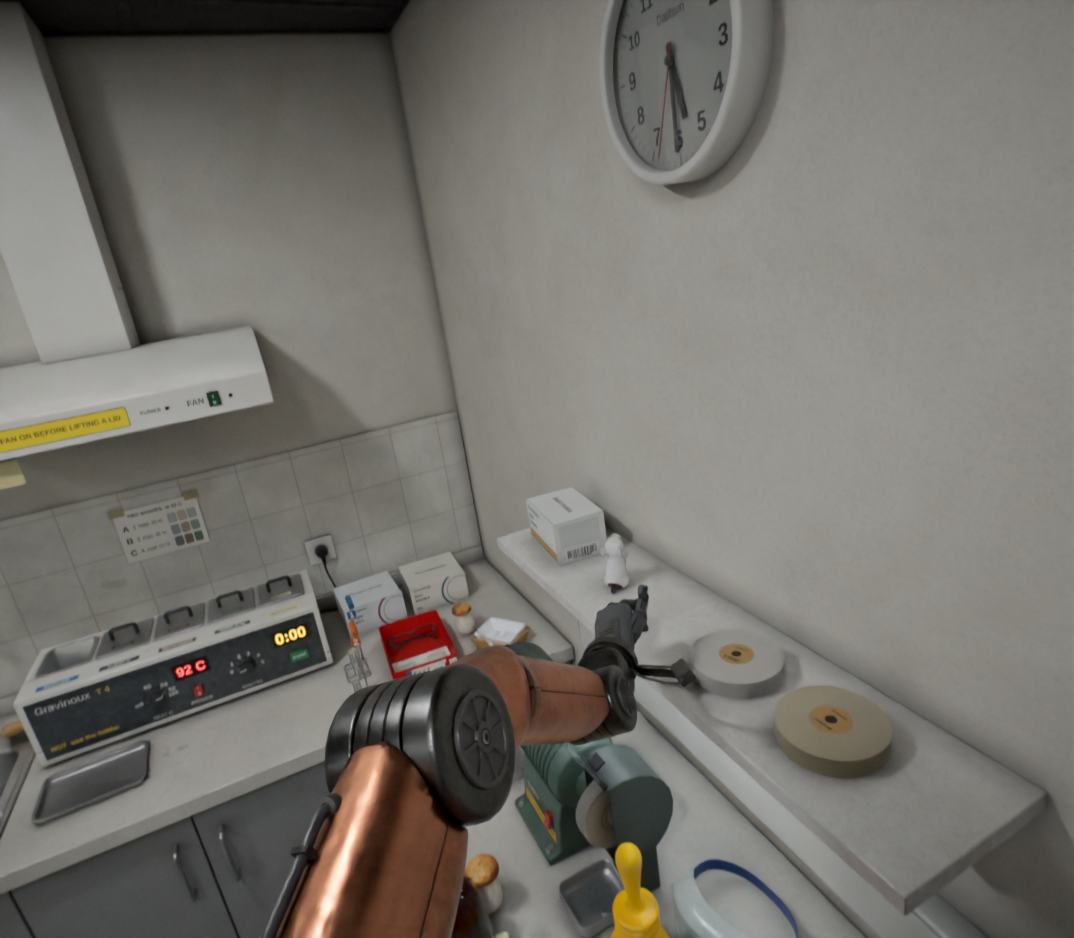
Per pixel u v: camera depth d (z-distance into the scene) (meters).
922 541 0.663
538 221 1.254
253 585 1.921
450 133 1.548
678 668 0.699
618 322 1.087
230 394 1.423
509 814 1.184
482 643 1.682
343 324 1.879
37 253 1.386
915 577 0.681
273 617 1.632
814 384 0.741
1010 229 0.518
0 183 1.336
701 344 0.906
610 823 0.953
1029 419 0.540
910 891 0.537
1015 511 0.570
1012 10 0.479
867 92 0.596
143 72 1.556
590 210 1.077
